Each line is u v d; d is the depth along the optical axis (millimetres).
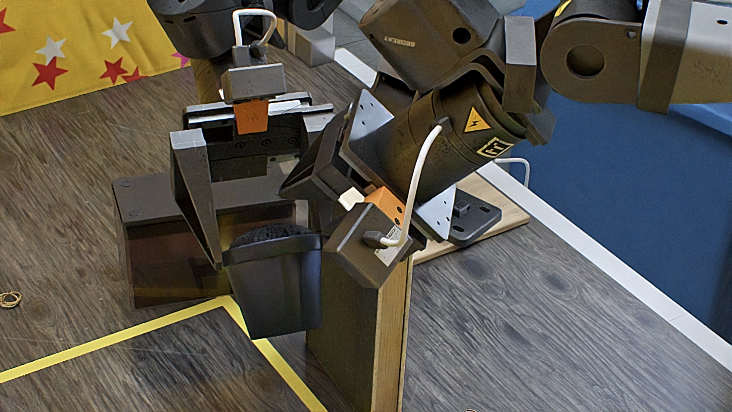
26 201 1399
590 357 1232
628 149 2200
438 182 897
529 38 853
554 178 2353
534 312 1283
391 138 898
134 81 1618
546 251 1366
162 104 1575
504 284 1317
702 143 2081
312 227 1146
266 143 1046
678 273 2233
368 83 1644
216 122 1022
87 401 1155
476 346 1238
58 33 1526
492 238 1381
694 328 1278
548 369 1216
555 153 2325
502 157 2644
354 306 1104
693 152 2102
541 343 1246
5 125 1522
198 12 1007
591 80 825
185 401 1160
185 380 1183
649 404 1182
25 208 1389
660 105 818
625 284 1331
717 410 1179
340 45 3637
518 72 839
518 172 2411
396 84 1324
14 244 1337
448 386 1191
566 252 1366
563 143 2301
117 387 1171
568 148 2298
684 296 2245
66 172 1448
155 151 1490
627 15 830
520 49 846
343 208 1075
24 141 1496
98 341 1220
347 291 1110
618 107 2178
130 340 1224
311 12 1113
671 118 2107
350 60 1691
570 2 838
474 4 848
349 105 944
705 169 2098
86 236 1353
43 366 1189
